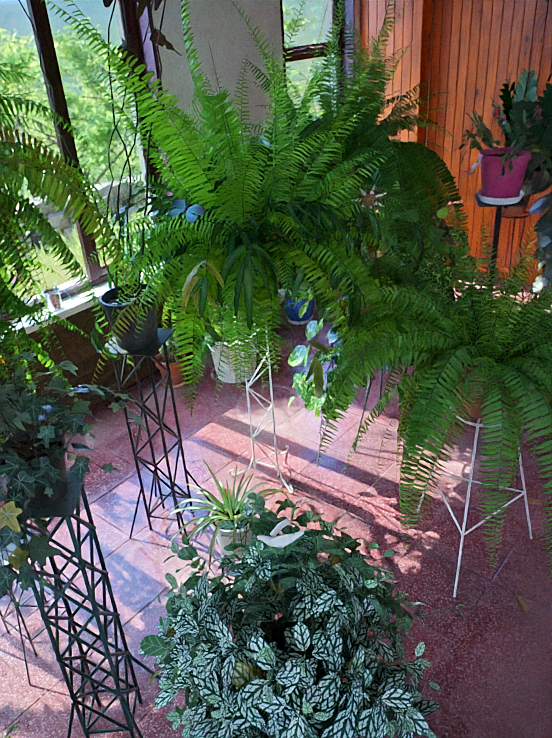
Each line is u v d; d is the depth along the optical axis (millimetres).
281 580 1442
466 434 2967
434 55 4210
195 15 3230
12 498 1182
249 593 1469
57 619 1599
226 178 1968
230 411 3259
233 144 2177
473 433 2970
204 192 2055
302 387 2606
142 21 3052
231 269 1988
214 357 3459
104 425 3217
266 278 2044
